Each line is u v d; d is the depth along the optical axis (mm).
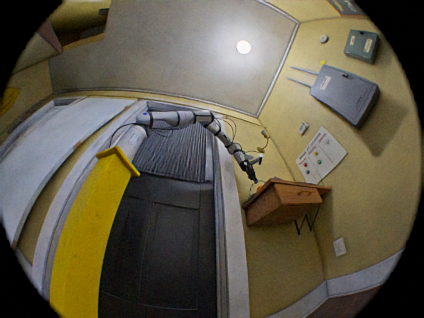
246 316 246
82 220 167
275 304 294
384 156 234
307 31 694
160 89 1695
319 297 253
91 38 780
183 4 761
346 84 428
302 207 498
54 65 735
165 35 1096
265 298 329
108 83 1468
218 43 1225
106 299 204
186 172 911
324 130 762
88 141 715
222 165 911
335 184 612
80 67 1076
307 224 717
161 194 746
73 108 852
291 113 1212
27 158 243
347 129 538
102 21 1236
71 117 721
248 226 633
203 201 796
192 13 882
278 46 1150
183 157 1012
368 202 311
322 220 641
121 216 565
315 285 343
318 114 829
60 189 384
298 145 1080
